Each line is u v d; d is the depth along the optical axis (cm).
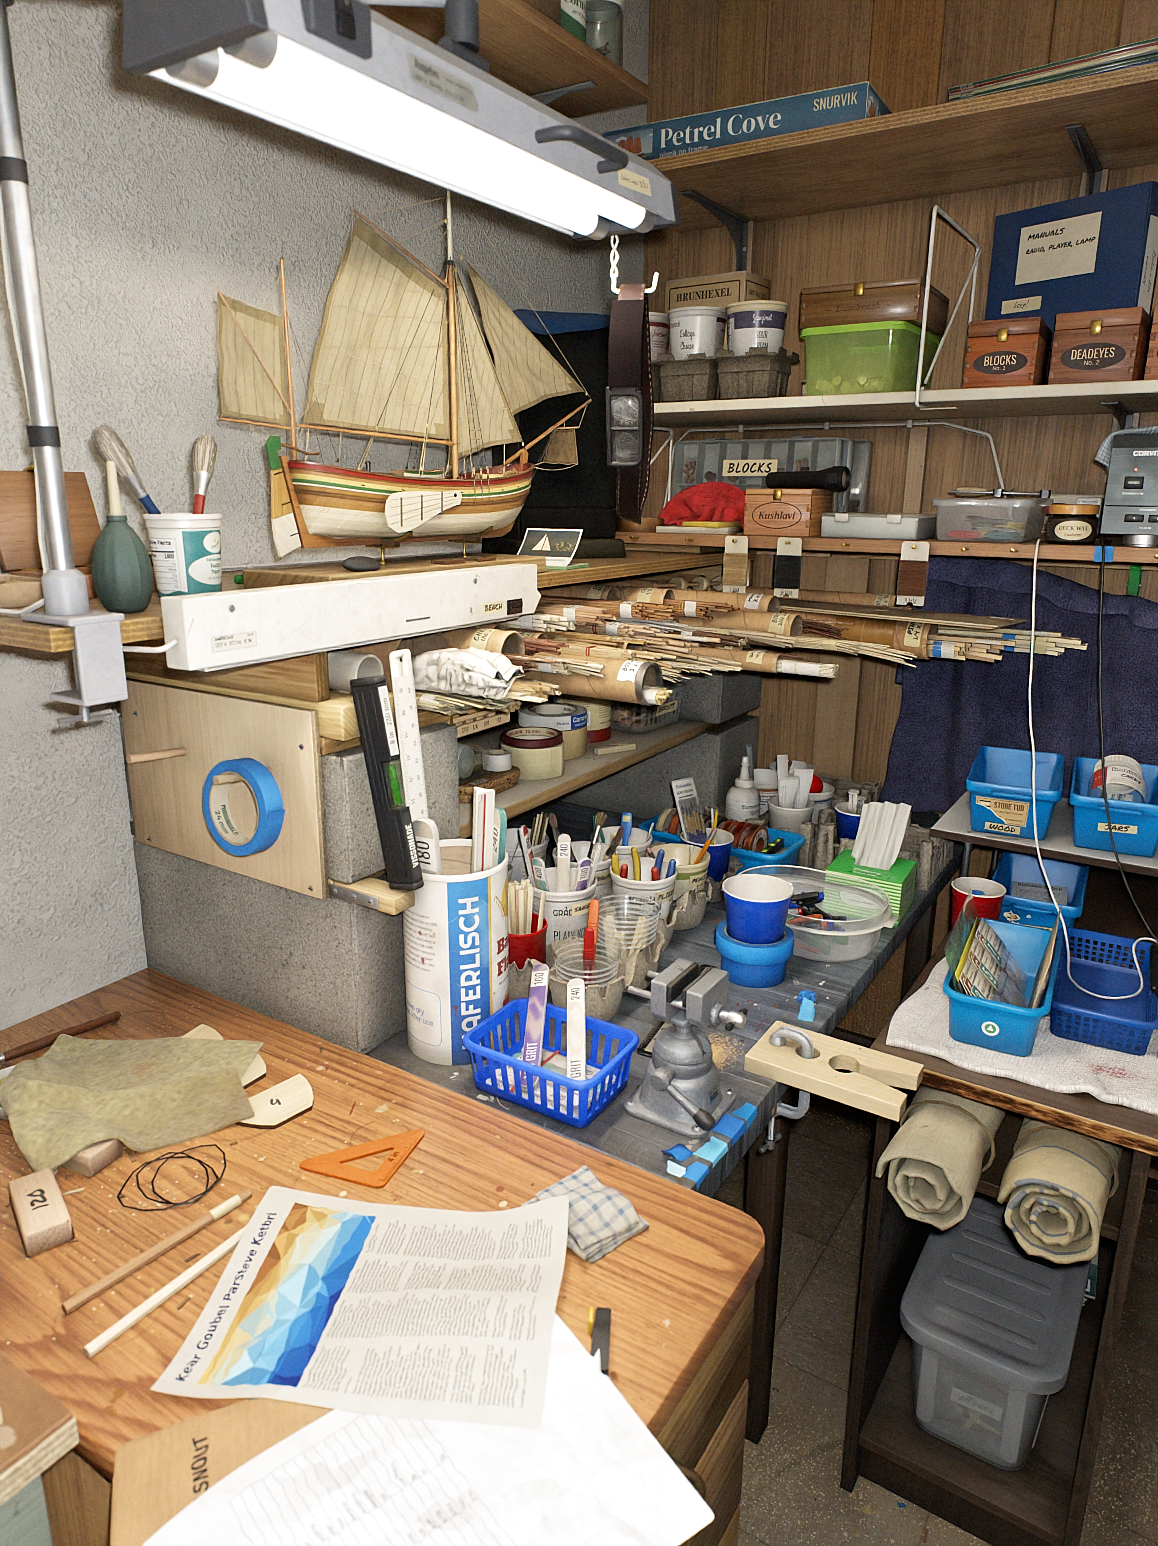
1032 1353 135.8
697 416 183.5
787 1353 171.2
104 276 116.6
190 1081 105.7
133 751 123.9
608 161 82.9
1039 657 175.2
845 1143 226.5
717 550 186.4
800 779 176.3
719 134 164.4
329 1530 61.5
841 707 207.6
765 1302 147.6
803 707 214.2
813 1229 200.0
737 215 192.1
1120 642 167.6
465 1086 109.6
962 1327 140.0
